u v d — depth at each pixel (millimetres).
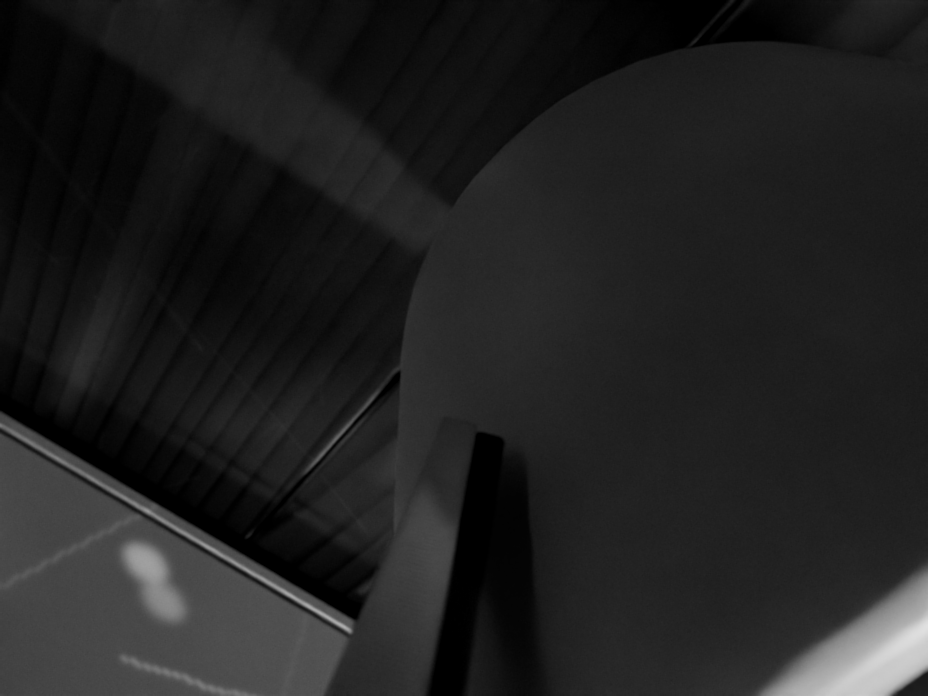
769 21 168
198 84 211
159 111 219
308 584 328
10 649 273
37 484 294
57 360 290
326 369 257
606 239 97
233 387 274
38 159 240
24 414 314
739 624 57
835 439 61
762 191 88
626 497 70
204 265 246
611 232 97
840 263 74
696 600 60
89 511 297
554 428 82
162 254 248
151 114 220
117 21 207
